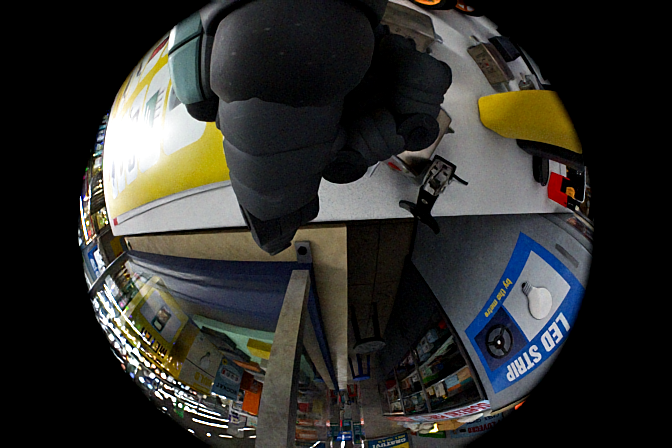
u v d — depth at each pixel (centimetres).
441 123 6.7
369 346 113.5
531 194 11.2
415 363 85.2
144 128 5.7
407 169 7.9
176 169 8.8
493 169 10.3
